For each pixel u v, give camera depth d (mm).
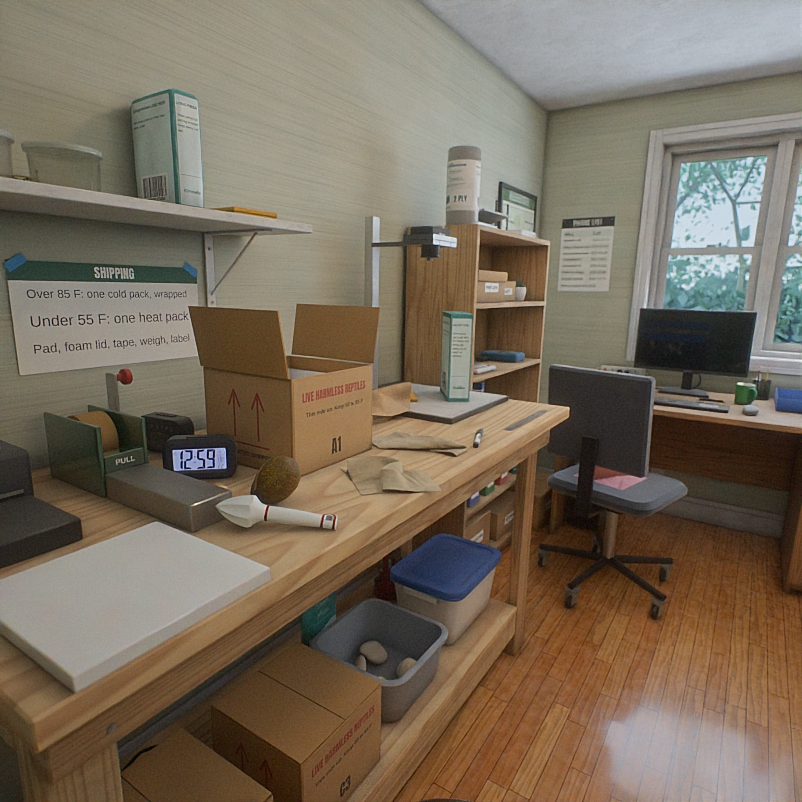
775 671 1878
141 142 1149
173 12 1230
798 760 1520
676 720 1654
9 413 1062
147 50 1193
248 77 1421
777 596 2344
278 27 1481
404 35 1952
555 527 2913
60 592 632
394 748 1293
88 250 1145
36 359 1087
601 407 2059
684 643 2018
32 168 1040
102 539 805
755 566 2599
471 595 1704
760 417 2365
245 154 1445
